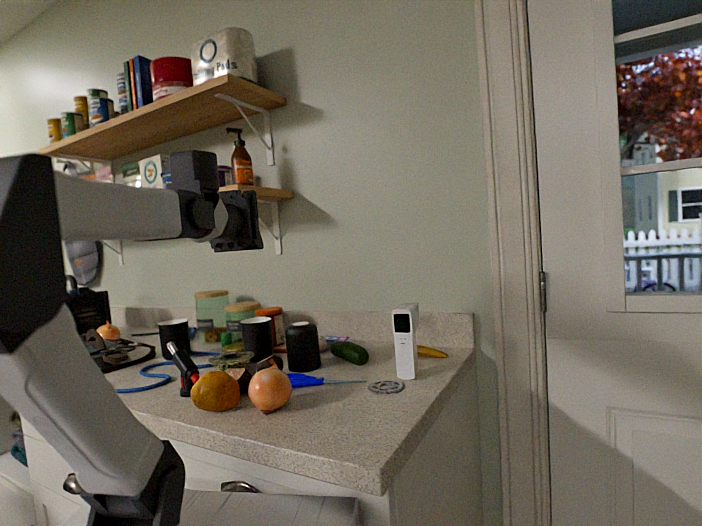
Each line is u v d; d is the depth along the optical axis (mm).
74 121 1482
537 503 973
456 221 1021
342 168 1167
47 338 286
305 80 1200
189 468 752
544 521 970
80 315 1360
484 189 979
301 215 1254
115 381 968
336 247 1203
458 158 1003
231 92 1100
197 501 561
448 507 773
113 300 1816
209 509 542
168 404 792
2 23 1947
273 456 597
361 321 1163
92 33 1709
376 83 1090
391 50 1060
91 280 1824
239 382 801
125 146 1534
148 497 378
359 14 1094
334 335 1213
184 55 1442
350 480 532
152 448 391
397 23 1044
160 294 1640
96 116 1370
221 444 652
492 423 1024
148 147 1578
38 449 1062
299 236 1266
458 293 1036
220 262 1449
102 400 344
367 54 1094
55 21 1846
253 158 1327
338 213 1188
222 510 538
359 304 1183
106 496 388
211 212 528
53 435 320
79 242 1770
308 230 1247
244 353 1042
